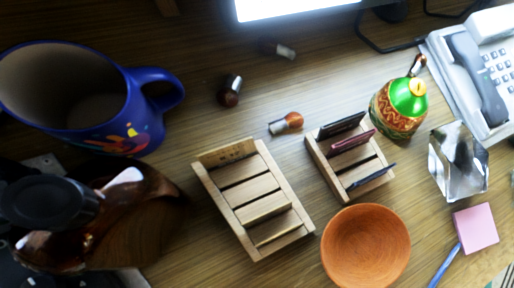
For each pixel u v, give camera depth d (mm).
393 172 495
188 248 360
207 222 372
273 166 386
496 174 596
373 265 446
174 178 363
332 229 410
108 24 353
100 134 275
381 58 512
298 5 333
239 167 368
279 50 422
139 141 321
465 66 526
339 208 448
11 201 162
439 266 512
